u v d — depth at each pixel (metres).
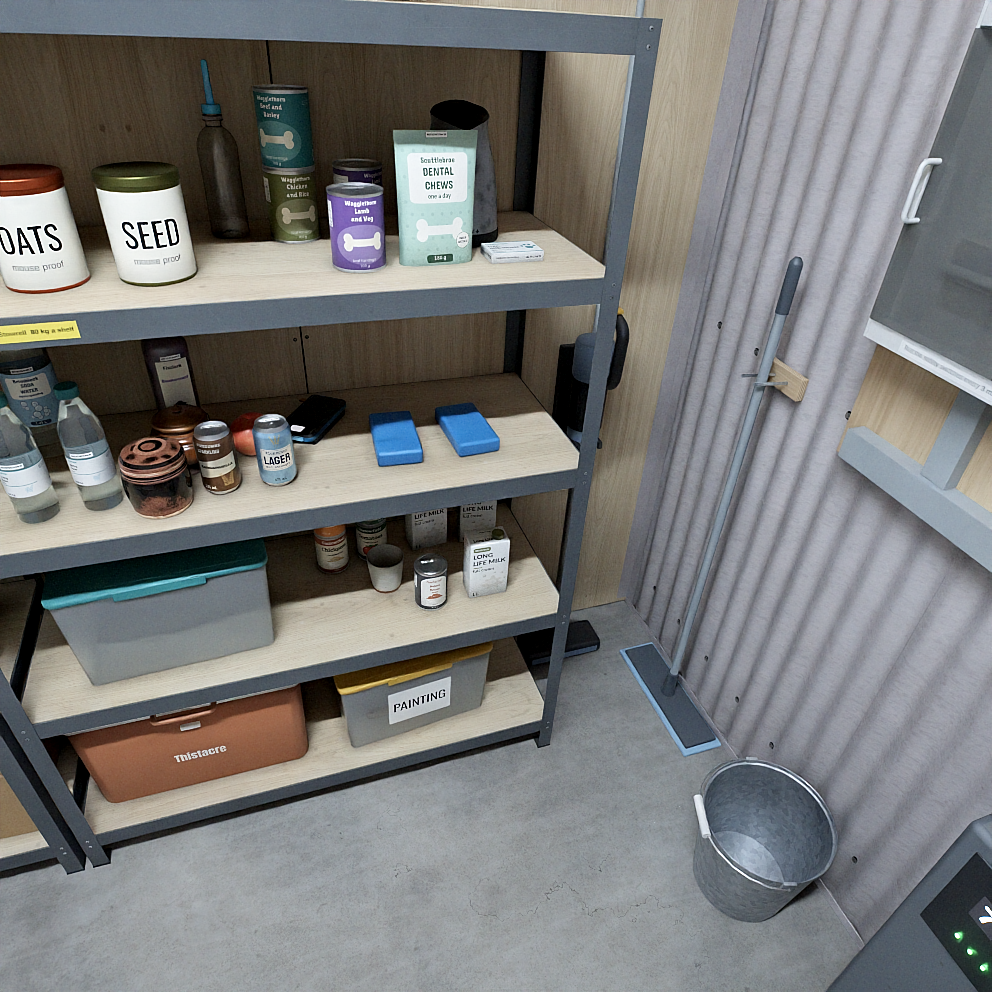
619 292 1.167
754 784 1.642
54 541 1.110
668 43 1.392
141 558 1.313
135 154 1.207
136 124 1.183
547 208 1.508
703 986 1.450
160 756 1.531
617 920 1.549
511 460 1.379
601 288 1.154
